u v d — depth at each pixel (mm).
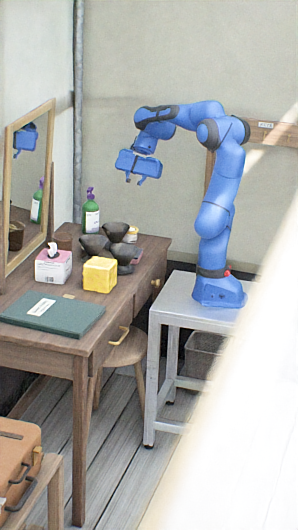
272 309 584
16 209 3505
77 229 4087
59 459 3083
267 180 4093
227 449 461
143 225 4359
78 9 3997
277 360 562
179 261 4372
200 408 494
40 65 3789
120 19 4021
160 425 3873
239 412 490
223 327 3618
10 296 3483
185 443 464
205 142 3503
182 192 4237
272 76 3921
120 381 4411
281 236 710
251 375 513
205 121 3497
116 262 3571
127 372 4486
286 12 3807
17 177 3445
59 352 3213
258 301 601
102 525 3496
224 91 4000
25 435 2937
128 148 4232
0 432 2941
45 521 3503
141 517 3550
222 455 456
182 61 4000
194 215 4260
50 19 3827
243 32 3884
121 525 3501
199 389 4168
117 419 4136
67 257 3599
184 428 3847
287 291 622
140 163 3924
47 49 3843
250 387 502
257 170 4090
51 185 3785
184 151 4157
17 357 3273
